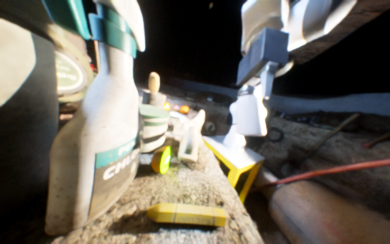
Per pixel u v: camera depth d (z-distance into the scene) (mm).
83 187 108
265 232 1044
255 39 242
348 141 1723
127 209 146
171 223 143
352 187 1608
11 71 92
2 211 119
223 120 3177
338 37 1162
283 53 204
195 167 255
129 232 129
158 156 194
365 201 1533
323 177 1794
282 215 891
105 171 114
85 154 98
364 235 690
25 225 129
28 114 105
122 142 121
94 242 120
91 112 102
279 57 200
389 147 1519
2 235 124
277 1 206
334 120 2399
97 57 350
